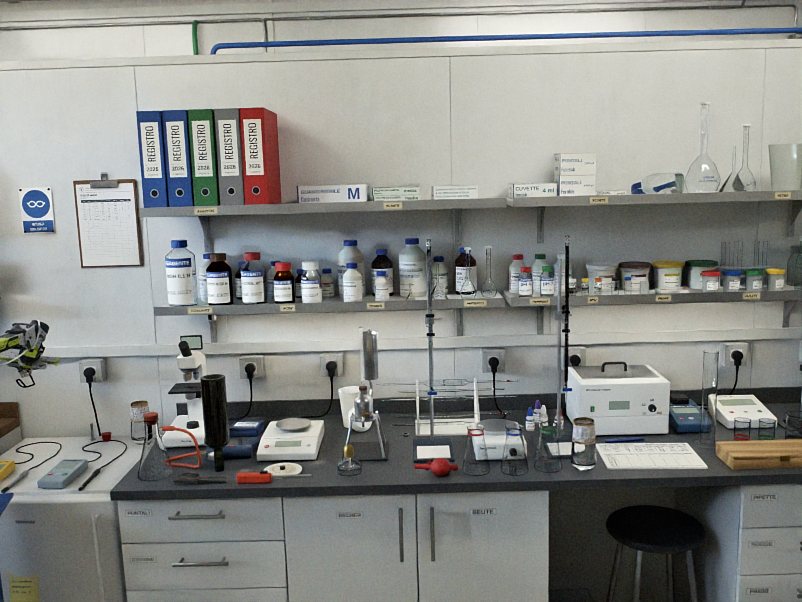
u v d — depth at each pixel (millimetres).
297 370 2933
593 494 2929
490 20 5231
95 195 2816
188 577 2367
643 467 2332
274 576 2365
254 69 2750
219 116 2488
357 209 2528
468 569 2360
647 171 2806
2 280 2879
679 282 2769
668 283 2758
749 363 2924
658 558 3057
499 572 2361
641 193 2743
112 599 2412
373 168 2807
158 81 2758
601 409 2606
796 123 2776
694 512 2728
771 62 2741
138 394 2951
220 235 2849
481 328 2904
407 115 2775
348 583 2368
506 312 2894
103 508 2362
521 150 2795
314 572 2363
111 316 2900
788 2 5205
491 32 5244
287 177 2813
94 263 2857
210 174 2519
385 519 2333
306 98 2766
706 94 2760
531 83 2756
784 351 2916
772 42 2726
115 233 2838
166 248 2857
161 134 2498
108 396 2952
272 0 5204
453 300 2644
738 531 2358
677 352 2918
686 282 2873
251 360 2876
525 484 2270
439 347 2894
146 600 2380
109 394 2951
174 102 2770
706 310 2891
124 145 2795
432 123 2780
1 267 2871
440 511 2328
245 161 2512
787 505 2323
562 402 2935
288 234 2847
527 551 2349
